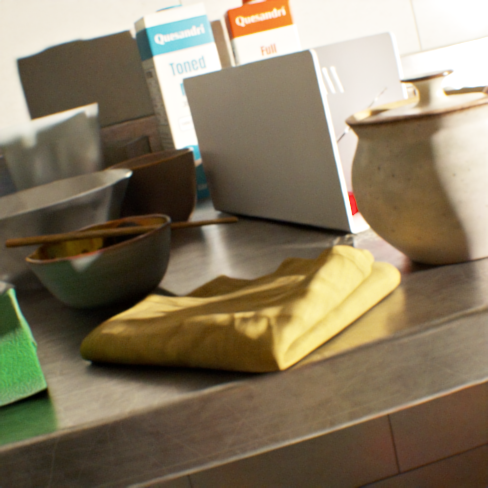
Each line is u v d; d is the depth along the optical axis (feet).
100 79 3.157
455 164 1.336
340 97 2.107
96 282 1.621
